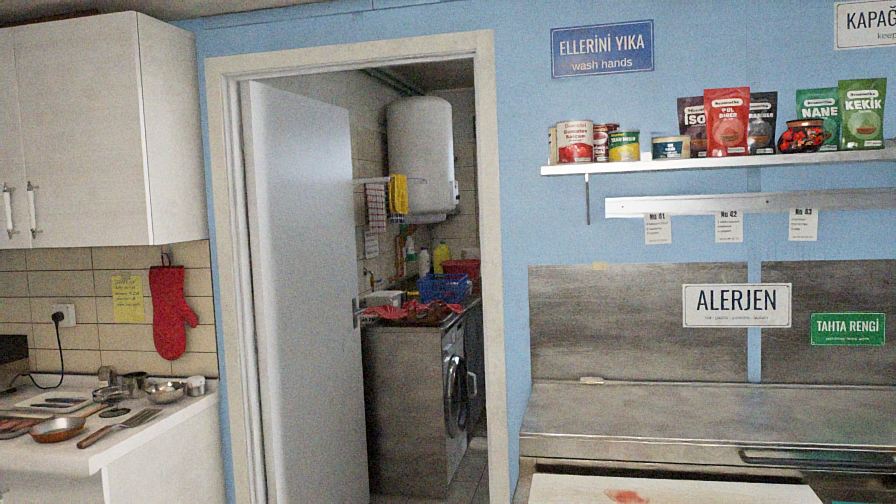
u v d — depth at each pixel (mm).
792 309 1829
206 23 2140
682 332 1903
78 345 2382
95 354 2368
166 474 1971
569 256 1958
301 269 2601
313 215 2713
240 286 2250
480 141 1980
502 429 2047
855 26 1727
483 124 1972
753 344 1861
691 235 1874
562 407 1748
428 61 2036
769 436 1481
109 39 1893
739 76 1806
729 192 1840
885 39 1713
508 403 2043
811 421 1561
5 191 1982
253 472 2304
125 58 1887
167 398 2091
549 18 1908
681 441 1493
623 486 1453
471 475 3539
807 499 1351
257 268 2311
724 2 1797
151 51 1946
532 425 1622
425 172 4083
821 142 1619
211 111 2174
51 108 1960
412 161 4080
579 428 1587
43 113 1969
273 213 2396
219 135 2175
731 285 1859
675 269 1891
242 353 2253
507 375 2035
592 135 1710
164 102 2003
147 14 2097
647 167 1637
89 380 2365
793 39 1767
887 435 1451
